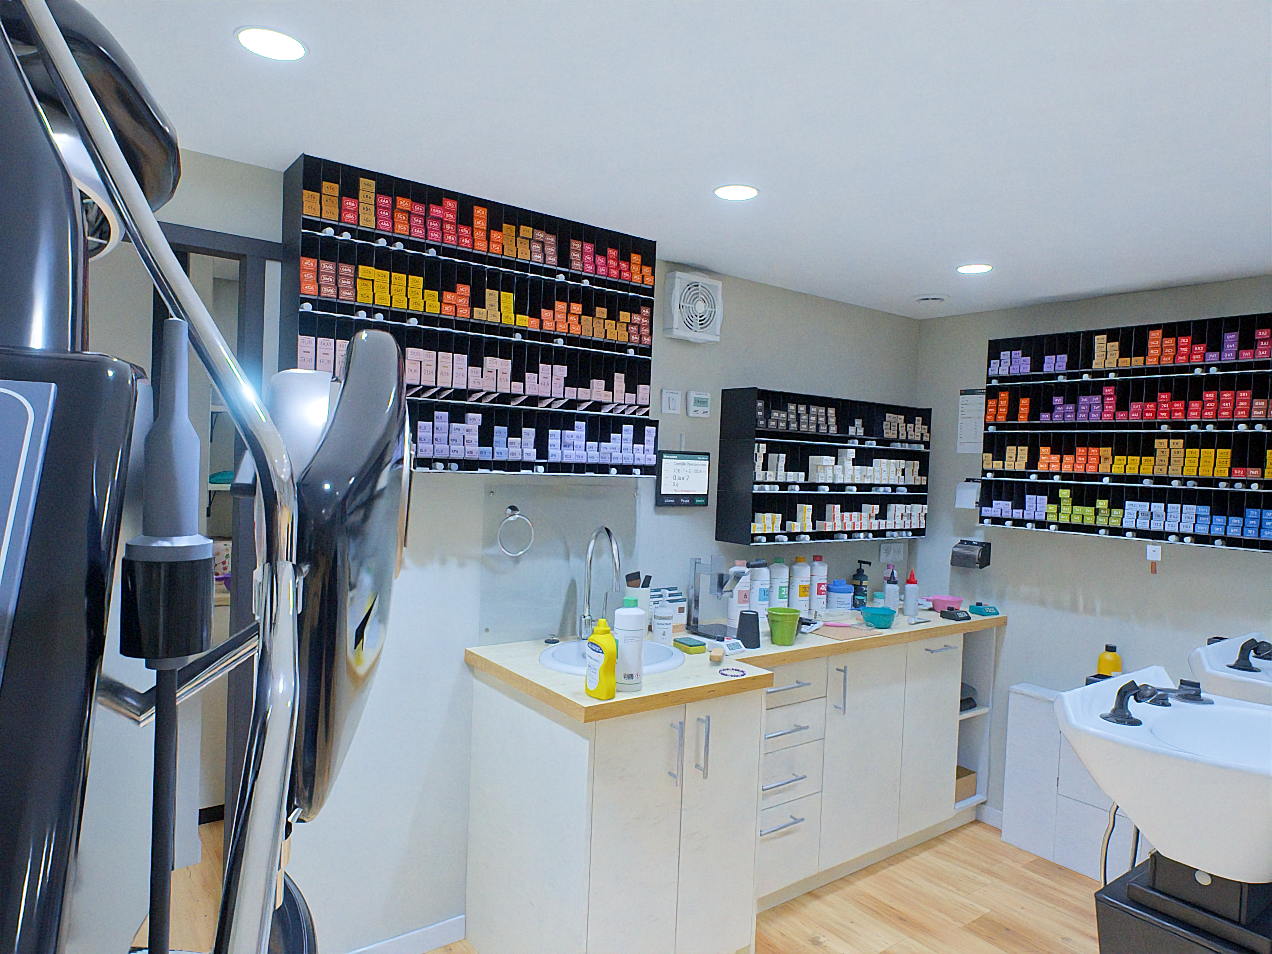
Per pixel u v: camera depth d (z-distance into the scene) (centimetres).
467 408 231.8
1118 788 168.0
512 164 196.3
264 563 31.7
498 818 233.0
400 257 214.6
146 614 21.1
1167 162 178.6
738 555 313.0
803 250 263.9
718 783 223.8
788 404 300.8
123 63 51.4
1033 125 162.5
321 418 53.2
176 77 156.7
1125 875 184.8
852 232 241.5
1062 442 315.2
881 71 143.0
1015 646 337.7
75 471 22.1
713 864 224.1
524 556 256.2
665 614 262.0
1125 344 293.9
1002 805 341.1
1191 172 183.8
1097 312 314.0
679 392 290.3
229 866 21.7
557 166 196.5
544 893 212.0
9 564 20.1
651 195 215.2
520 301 236.6
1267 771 144.5
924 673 310.0
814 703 272.0
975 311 352.1
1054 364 309.2
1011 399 325.2
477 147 186.3
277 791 23.2
